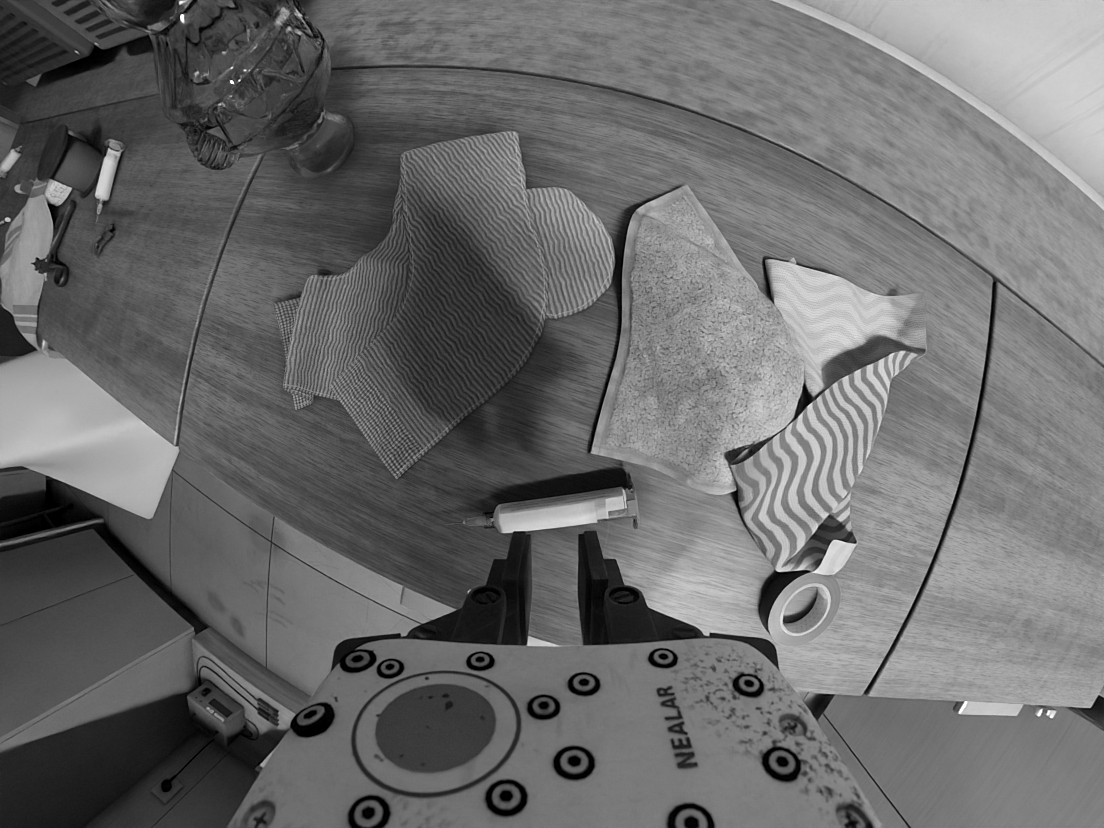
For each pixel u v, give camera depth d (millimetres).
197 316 255
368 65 237
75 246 283
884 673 208
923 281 202
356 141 238
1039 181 180
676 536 223
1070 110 136
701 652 66
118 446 758
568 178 225
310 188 242
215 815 651
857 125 202
